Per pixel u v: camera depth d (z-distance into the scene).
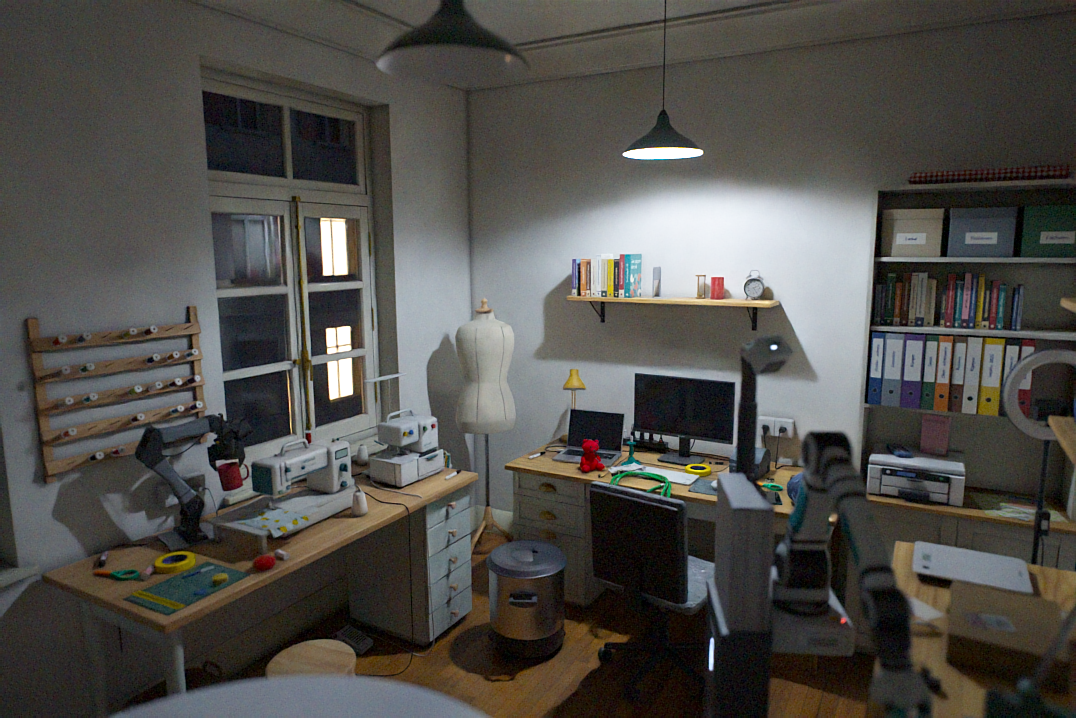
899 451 3.124
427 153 3.999
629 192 3.863
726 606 1.733
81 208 2.419
